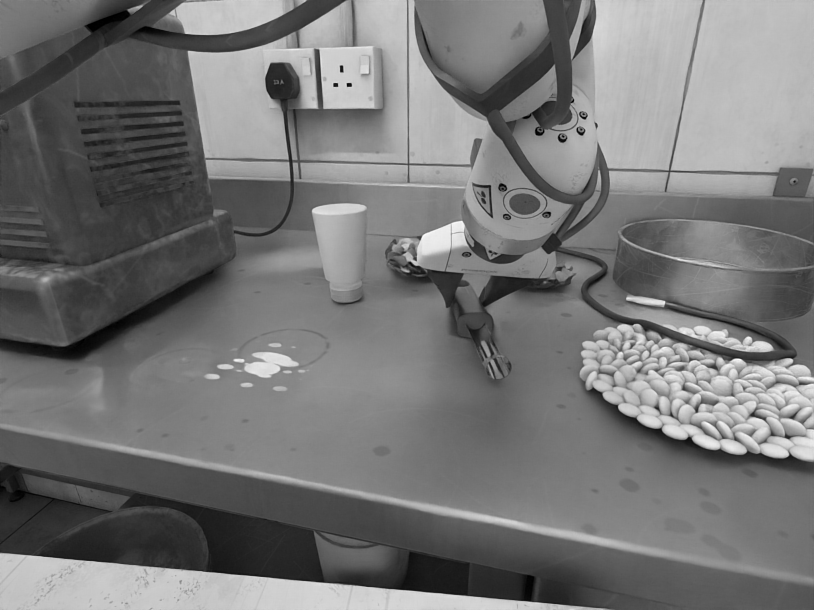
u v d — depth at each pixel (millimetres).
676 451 335
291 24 172
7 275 431
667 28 659
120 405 390
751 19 633
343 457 332
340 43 769
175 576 269
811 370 432
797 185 686
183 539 968
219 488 331
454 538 295
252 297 597
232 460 330
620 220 749
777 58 642
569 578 284
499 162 312
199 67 841
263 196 883
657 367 408
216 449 340
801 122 662
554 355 460
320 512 315
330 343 485
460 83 247
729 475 314
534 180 286
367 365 445
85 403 392
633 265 589
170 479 341
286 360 453
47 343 447
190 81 566
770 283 507
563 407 383
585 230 767
